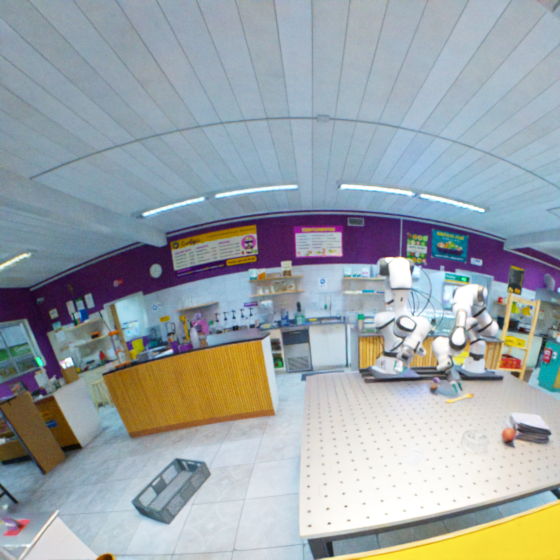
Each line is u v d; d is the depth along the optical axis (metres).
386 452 0.848
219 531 1.399
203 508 1.549
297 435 2.412
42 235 1.028
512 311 2.786
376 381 1.457
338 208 3.118
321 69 0.552
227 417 2.648
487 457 0.833
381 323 1.315
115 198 1.179
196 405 2.450
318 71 0.564
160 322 3.412
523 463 0.805
